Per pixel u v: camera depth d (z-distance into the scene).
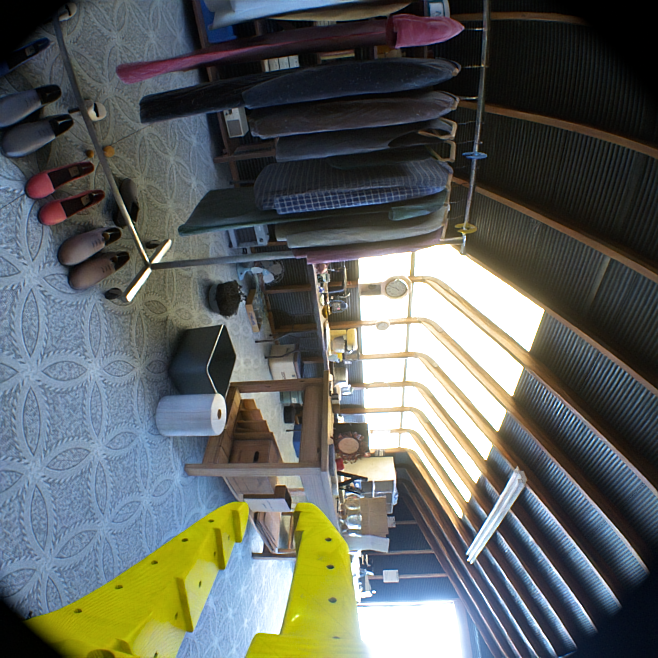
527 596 3.910
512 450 3.584
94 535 1.284
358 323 4.489
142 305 1.773
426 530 6.912
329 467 2.007
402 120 0.996
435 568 6.443
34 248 1.116
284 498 2.461
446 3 2.122
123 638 0.053
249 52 0.924
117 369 1.544
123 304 1.617
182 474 2.054
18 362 1.035
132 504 1.554
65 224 1.264
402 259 3.957
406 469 6.723
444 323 4.193
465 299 3.636
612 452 2.393
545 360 2.839
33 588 0.947
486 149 2.730
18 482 0.983
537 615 3.718
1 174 0.972
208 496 2.383
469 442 4.377
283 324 4.643
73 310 1.296
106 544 1.343
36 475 1.057
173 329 2.079
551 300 2.538
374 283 3.938
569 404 2.537
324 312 3.595
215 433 1.829
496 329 3.247
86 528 1.247
